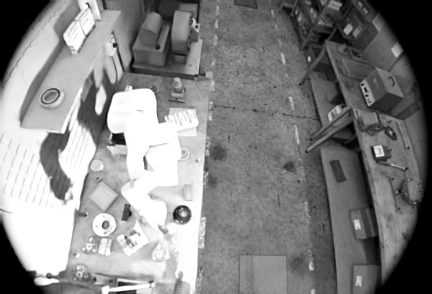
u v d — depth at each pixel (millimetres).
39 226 734
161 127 915
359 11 2211
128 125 732
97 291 637
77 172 1035
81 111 1012
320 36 3208
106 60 1214
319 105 2604
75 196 1030
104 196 1087
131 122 730
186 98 1500
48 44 671
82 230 1028
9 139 553
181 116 1353
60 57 747
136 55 1581
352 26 2507
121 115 733
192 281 1004
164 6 3082
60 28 718
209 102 2585
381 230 1229
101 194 1089
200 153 1323
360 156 2333
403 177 1420
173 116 1344
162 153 945
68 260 951
